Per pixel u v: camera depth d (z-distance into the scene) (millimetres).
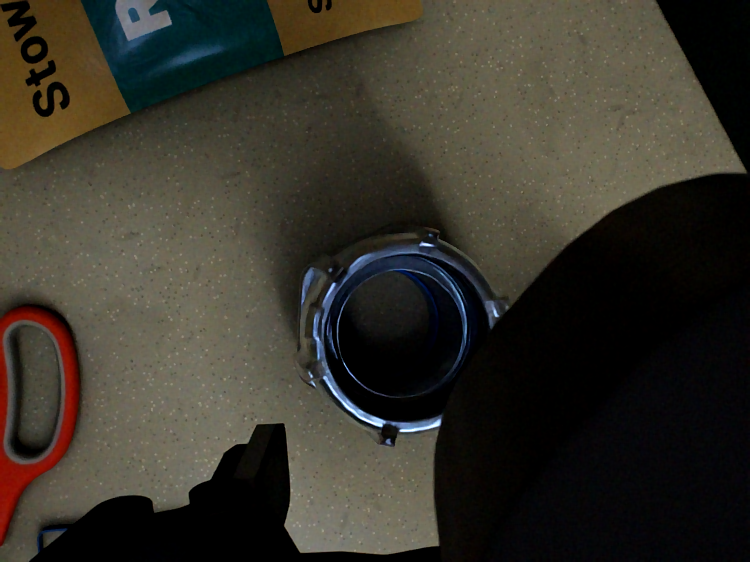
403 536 400
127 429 378
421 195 392
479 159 395
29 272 368
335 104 384
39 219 367
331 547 395
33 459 362
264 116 379
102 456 377
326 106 383
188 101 374
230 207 379
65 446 365
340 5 354
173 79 346
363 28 363
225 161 378
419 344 396
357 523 396
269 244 383
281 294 385
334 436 392
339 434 393
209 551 147
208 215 378
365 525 397
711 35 433
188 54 342
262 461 188
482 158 395
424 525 401
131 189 372
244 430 386
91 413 375
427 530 402
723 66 439
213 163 377
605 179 405
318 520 393
